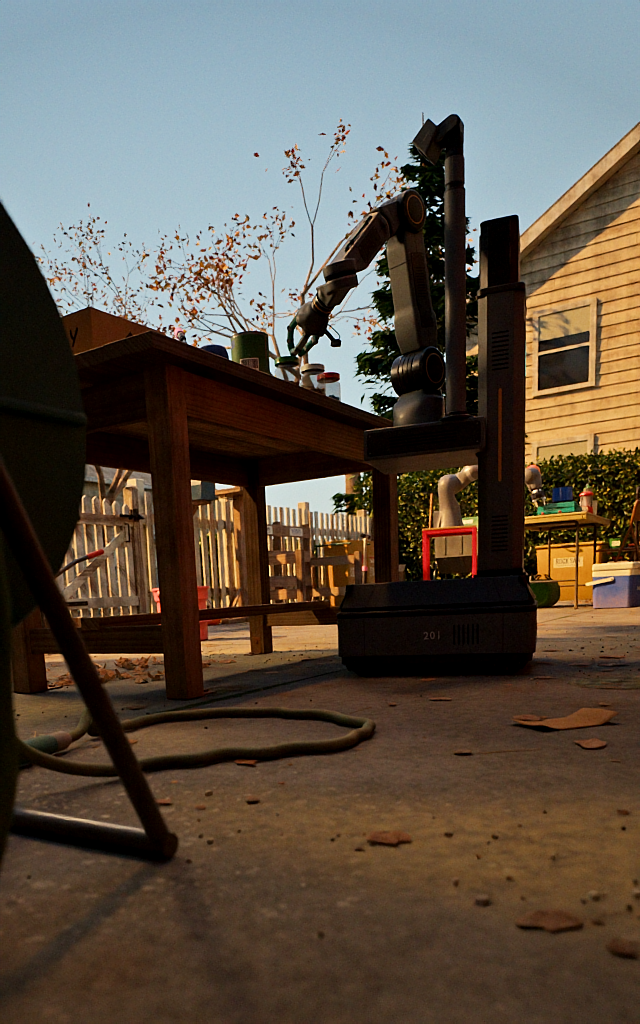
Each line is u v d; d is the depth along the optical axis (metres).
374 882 0.656
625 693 1.624
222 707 1.591
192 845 0.780
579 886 0.625
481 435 1.993
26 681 2.190
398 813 0.852
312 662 2.704
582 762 1.041
